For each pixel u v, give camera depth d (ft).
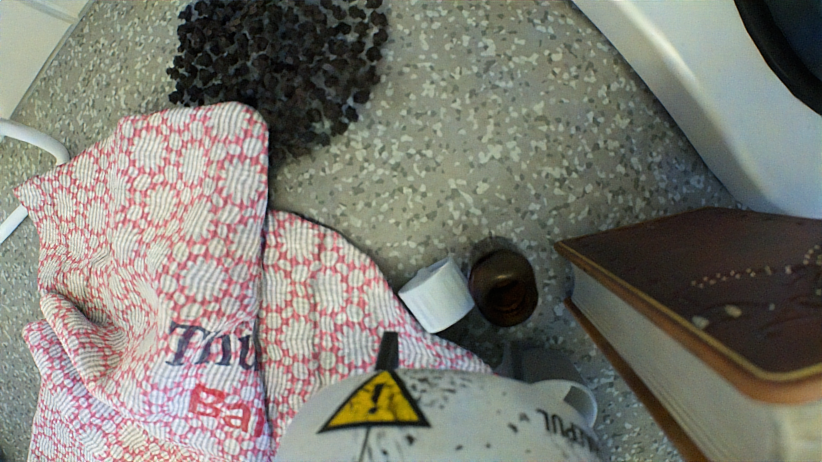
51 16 0.528
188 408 0.516
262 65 0.510
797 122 0.371
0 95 0.559
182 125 0.505
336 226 0.564
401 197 0.551
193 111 0.498
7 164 0.626
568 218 0.530
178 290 0.479
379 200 0.554
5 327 0.675
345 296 0.554
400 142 0.542
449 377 0.278
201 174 0.507
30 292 0.653
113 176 0.580
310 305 0.570
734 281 0.231
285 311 0.574
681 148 0.502
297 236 0.560
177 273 0.480
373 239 0.561
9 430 0.712
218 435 0.525
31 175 0.621
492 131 0.528
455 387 0.268
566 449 0.239
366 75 0.494
